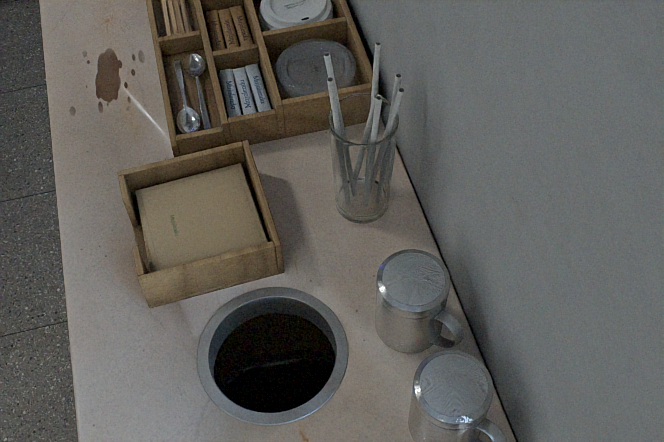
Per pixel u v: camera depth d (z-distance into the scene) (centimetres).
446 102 75.3
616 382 53.1
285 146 97.8
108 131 99.8
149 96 103.0
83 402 79.8
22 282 199.3
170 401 79.6
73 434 177.0
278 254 84.4
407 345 80.4
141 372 81.4
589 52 46.8
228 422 78.2
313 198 93.3
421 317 75.7
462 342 82.5
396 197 93.1
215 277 84.4
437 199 85.9
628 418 52.5
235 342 118.7
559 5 49.1
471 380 70.4
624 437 53.8
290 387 118.9
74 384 80.9
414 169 92.6
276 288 86.4
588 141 49.4
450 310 84.6
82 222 92.1
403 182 94.3
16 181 217.3
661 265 44.3
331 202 92.9
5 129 228.0
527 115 57.6
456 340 76.7
